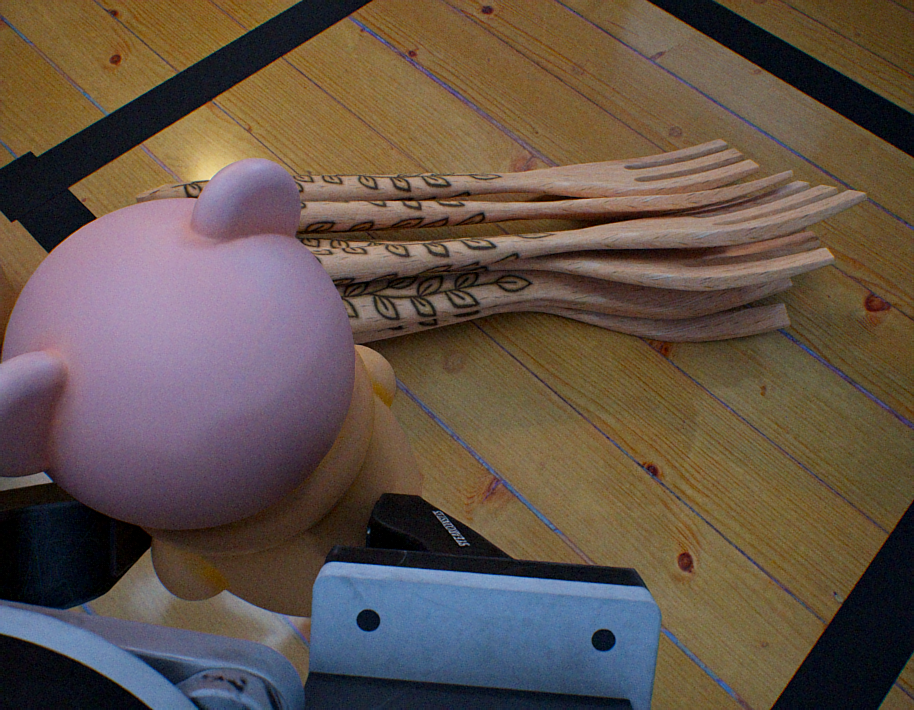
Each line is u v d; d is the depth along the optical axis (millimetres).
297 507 135
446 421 320
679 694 272
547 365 333
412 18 435
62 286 106
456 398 325
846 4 448
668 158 373
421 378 329
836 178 386
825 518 303
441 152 388
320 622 89
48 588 139
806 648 280
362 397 145
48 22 427
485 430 318
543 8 441
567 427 319
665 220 313
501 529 299
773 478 311
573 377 330
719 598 288
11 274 349
